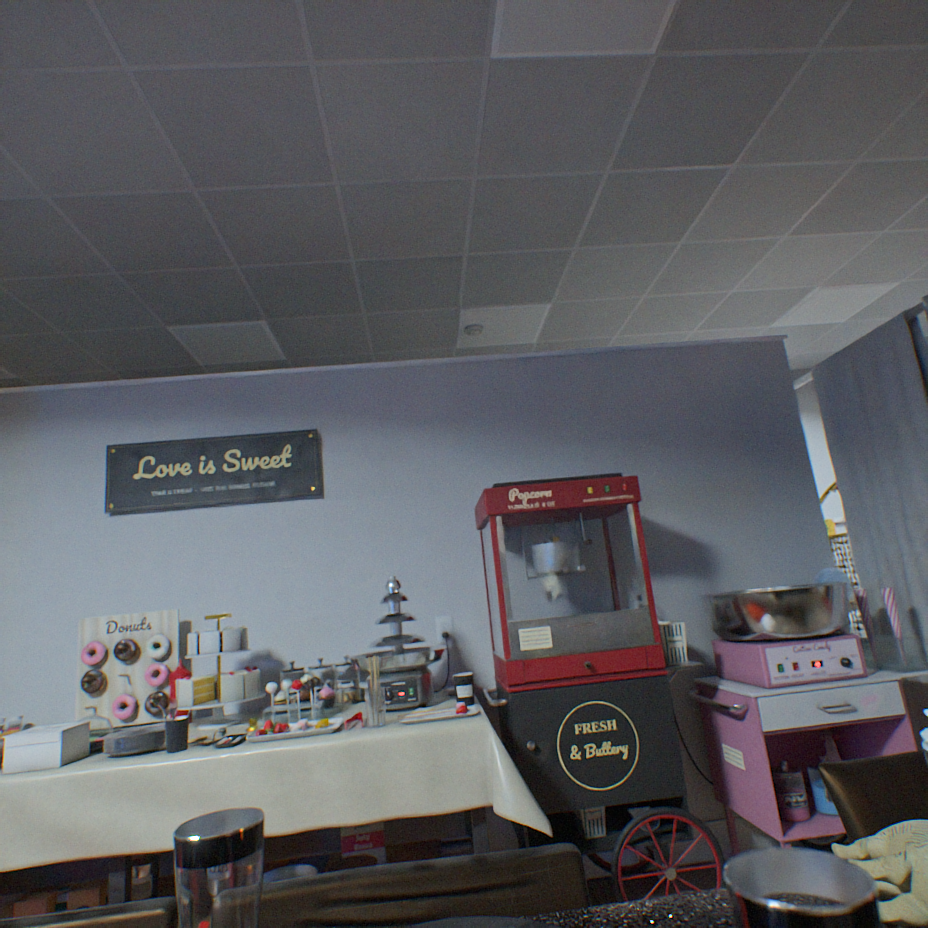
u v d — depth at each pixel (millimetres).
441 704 2146
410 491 2717
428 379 2840
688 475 2817
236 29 1955
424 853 1933
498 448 2787
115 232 2865
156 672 2365
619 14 2025
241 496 2636
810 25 2153
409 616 2192
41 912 1775
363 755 1753
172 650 2420
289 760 1738
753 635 2224
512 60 2170
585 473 2787
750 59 2269
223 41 1990
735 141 2688
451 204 2913
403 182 2730
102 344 3928
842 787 898
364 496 2699
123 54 2000
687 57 2232
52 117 2209
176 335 3893
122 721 2352
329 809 1711
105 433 2687
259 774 1722
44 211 2680
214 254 3110
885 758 942
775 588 2631
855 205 3258
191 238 2966
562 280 3721
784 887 283
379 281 3522
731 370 2950
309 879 743
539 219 3098
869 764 929
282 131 2378
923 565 2343
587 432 2832
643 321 4413
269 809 1694
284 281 3421
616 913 674
